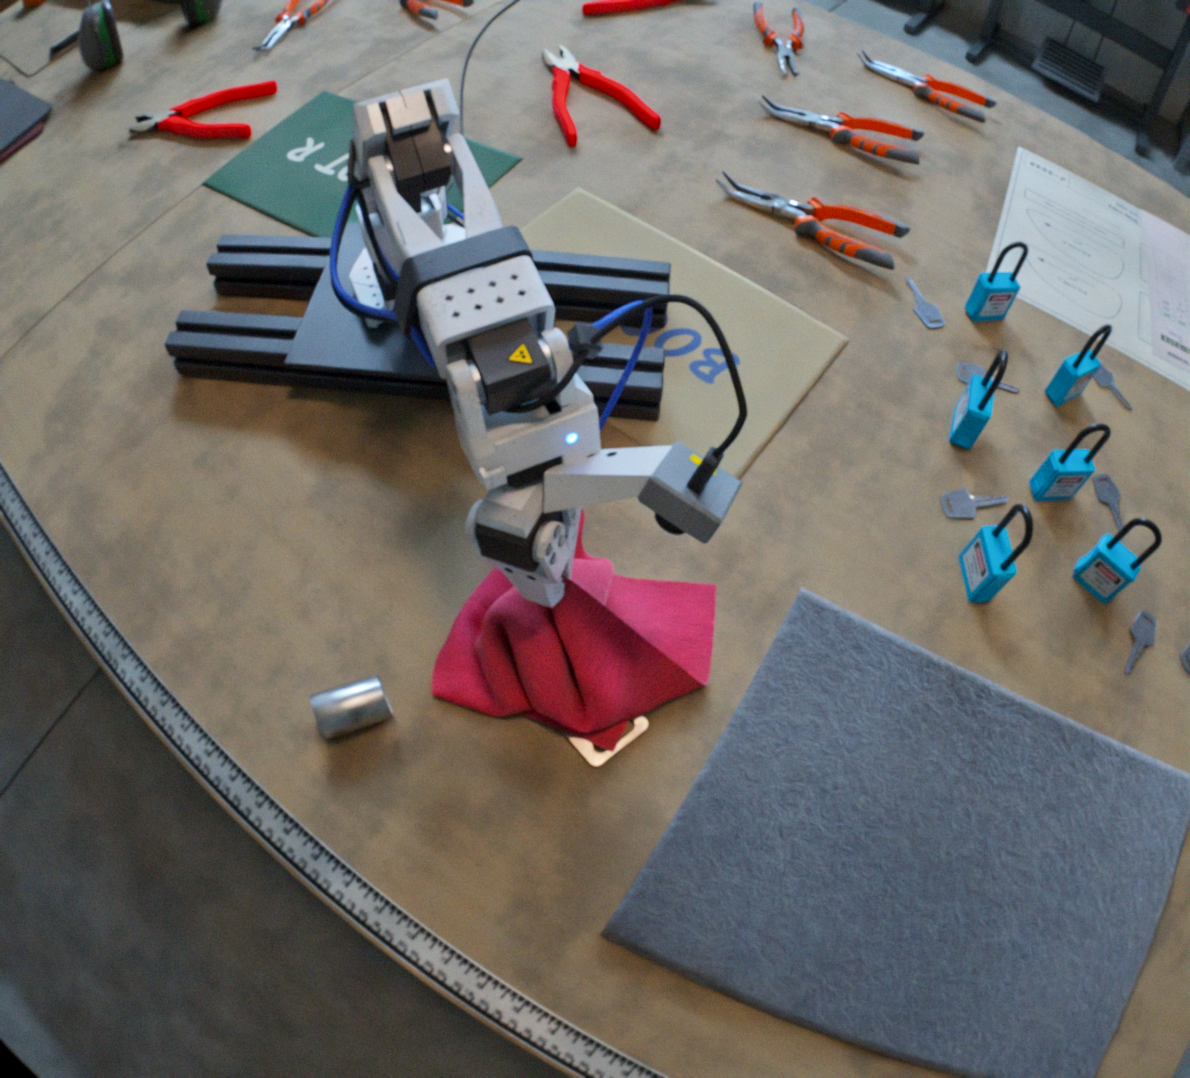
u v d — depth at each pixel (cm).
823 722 49.6
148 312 65.3
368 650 50.2
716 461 34.4
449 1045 95.4
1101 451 65.2
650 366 61.2
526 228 74.2
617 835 44.9
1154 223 87.8
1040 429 66.0
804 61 98.5
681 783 47.2
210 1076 82.0
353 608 51.8
